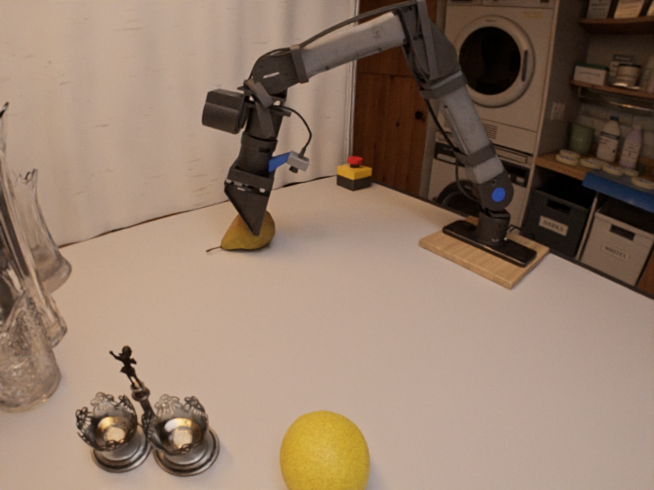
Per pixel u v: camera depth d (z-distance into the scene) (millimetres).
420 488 284
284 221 792
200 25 680
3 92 489
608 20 1318
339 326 493
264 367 421
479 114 1772
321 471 243
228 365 420
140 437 309
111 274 581
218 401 371
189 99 737
